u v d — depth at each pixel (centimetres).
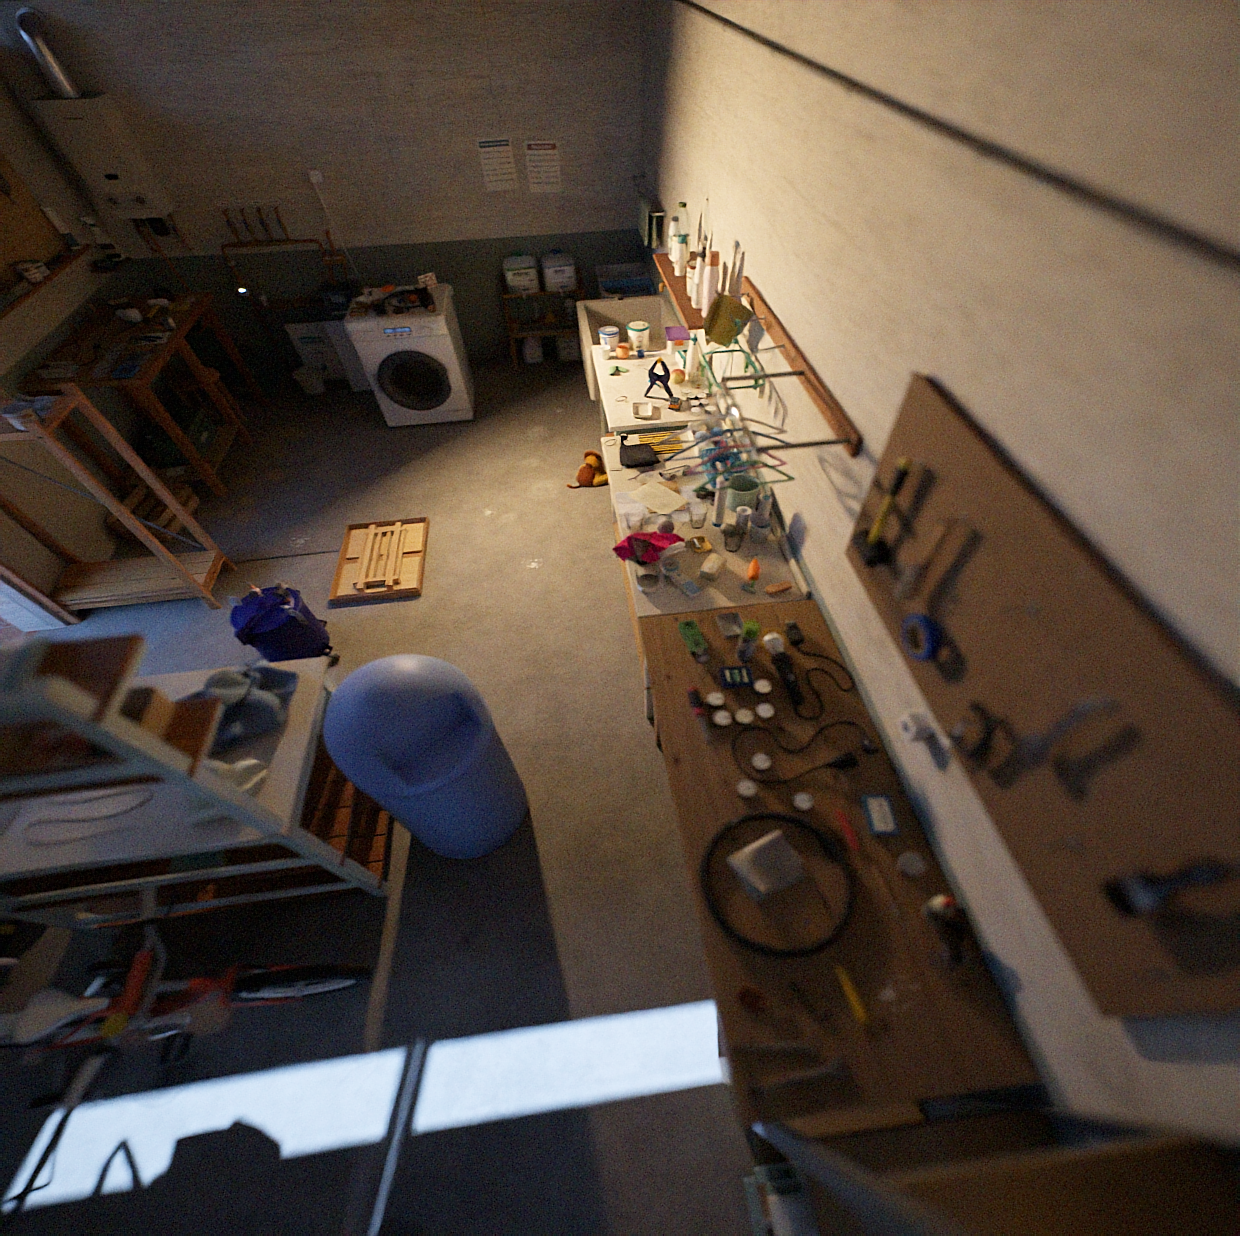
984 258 106.6
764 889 144.6
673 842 241.8
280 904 229.4
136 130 371.9
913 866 146.5
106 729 111.5
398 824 248.8
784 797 162.4
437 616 322.9
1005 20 96.7
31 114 362.0
